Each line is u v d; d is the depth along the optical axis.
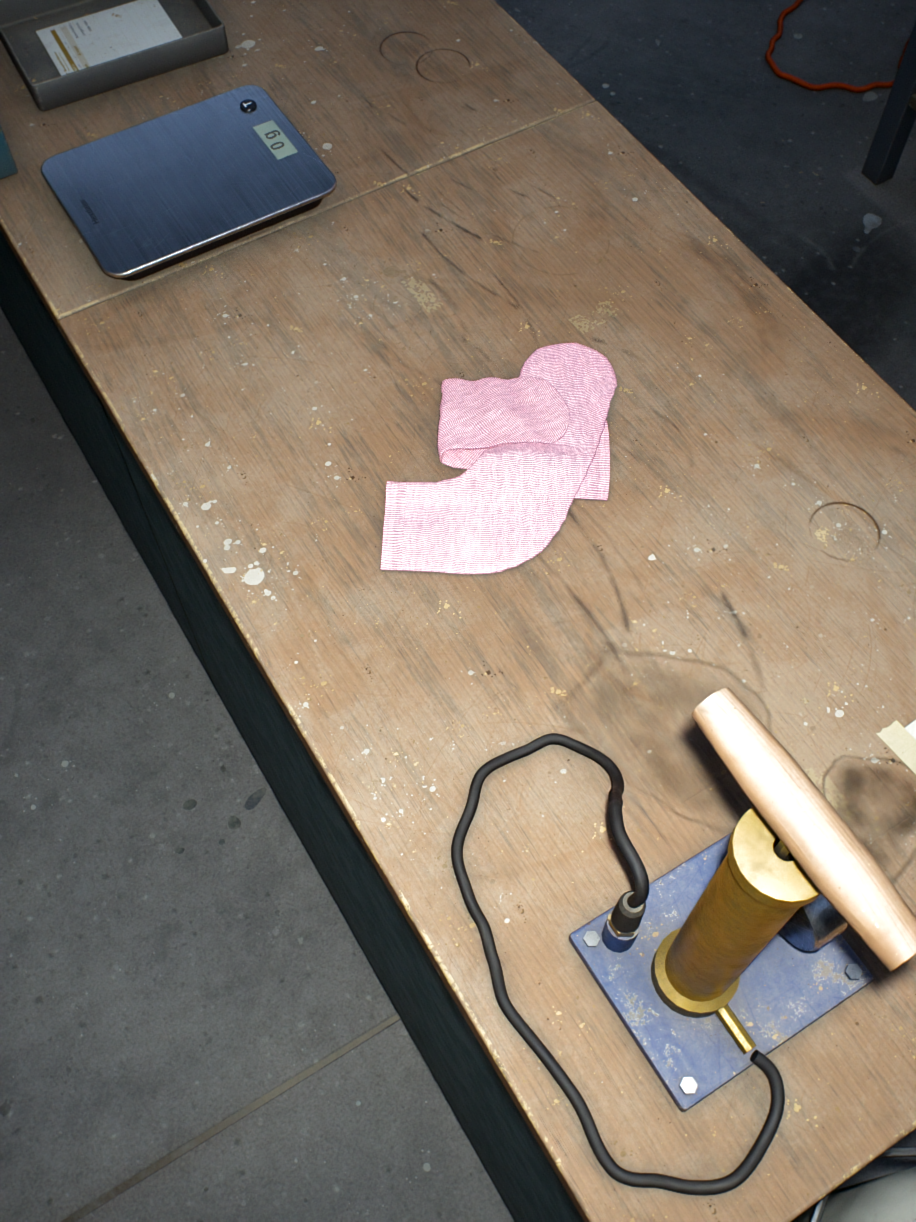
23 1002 1.714
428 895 0.882
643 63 2.793
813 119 2.693
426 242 1.225
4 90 1.345
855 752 0.940
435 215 1.245
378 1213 1.579
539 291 1.190
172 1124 1.633
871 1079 0.818
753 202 2.556
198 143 1.256
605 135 1.309
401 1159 1.612
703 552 1.034
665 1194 0.782
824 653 0.984
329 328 1.165
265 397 1.121
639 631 0.995
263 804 1.867
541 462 1.057
